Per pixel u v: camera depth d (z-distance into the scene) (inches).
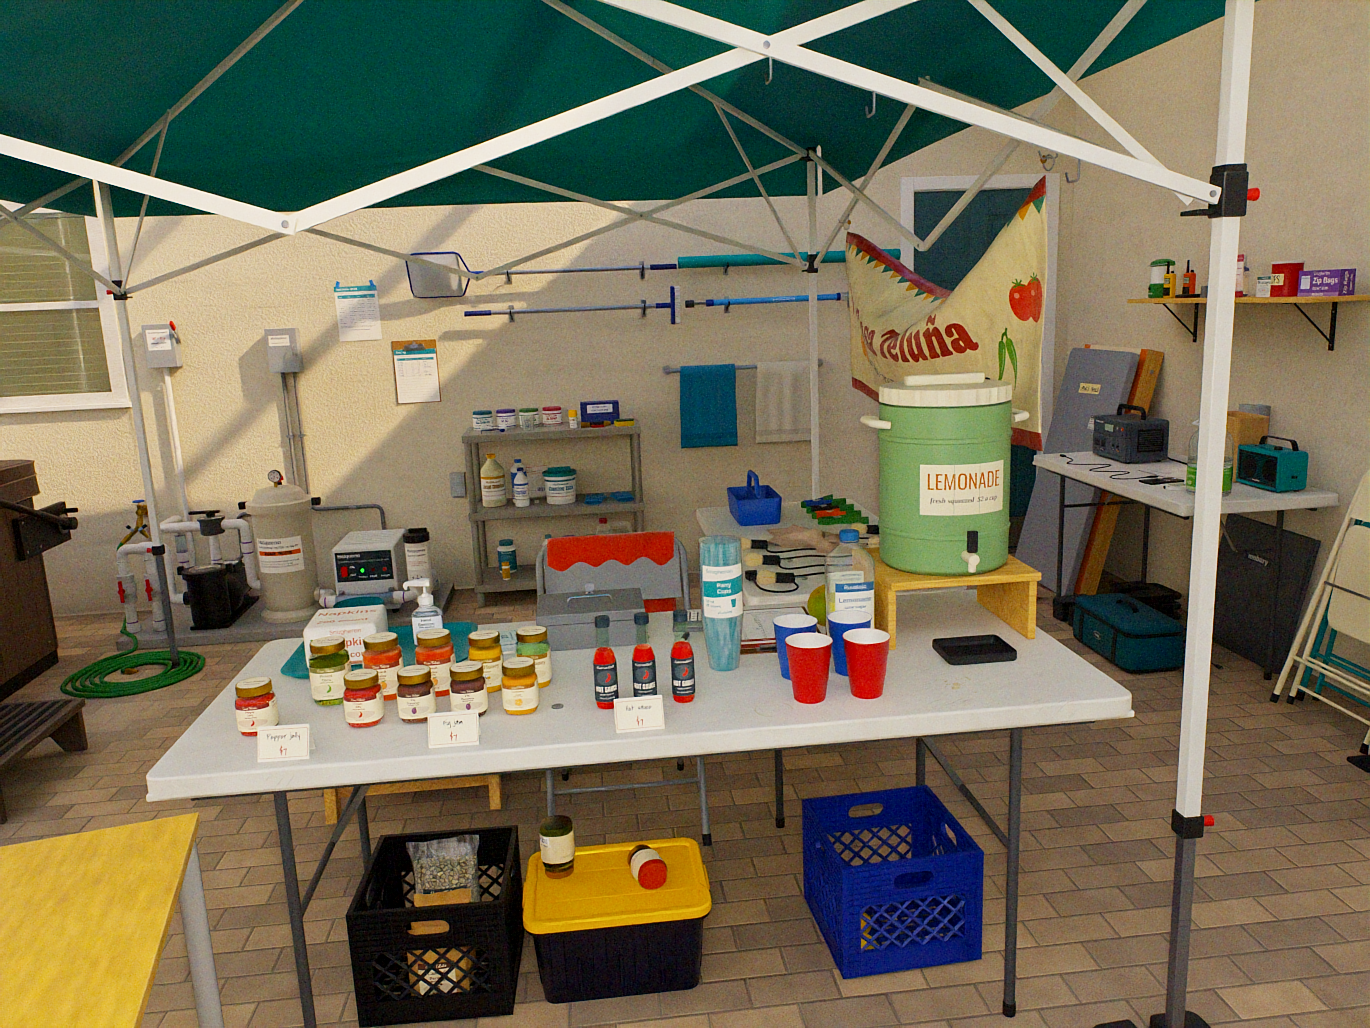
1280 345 156.96
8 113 127.19
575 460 218.30
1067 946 93.22
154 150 160.07
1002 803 119.53
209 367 206.44
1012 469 229.75
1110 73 200.76
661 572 118.88
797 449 223.14
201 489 211.01
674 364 216.55
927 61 118.23
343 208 59.04
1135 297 196.76
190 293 203.27
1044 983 88.41
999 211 217.83
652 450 219.69
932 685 79.96
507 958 85.63
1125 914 97.59
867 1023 84.46
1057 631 178.06
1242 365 166.25
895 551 89.34
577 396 215.65
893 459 87.90
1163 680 154.29
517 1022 86.30
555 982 87.43
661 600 119.87
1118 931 95.07
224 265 202.93
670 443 219.81
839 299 214.59
